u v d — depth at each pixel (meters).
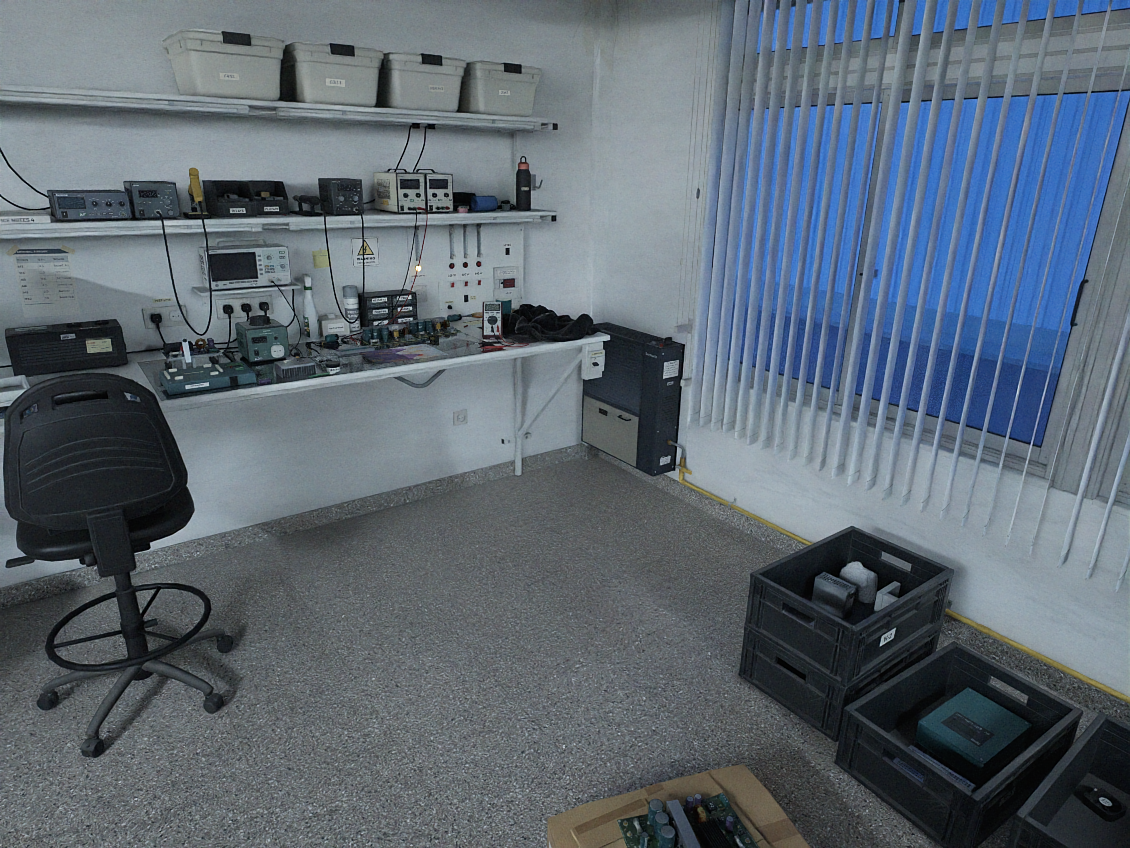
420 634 2.798
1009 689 2.575
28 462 1.880
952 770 2.203
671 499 3.974
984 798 1.868
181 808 2.032
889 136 2.614
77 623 2.816
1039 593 2.563
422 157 3.398
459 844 1.944
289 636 2.769
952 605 2.834
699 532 3.624
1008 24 2.384
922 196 2.582
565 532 3.593
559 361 4.218
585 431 4.325
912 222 2.578
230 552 3.343
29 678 2.517
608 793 2.112
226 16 2.789
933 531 2.842
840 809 2.077
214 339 3.027
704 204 3.484
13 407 1.831
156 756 2.204
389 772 2.167
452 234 3.524
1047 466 2.495
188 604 2.950
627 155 3.853
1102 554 2.381
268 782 2.122
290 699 2.448
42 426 1.862
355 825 1.992
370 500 3.727
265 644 2.720
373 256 3.325
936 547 2.844
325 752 2.234
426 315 3.566
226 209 2.738
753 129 3.046
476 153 3.552
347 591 3.064
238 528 3.373
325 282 3.231
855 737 2.148
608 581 3.181
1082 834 2.000
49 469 1.901
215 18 2.770
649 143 3.707
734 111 3.168
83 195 2.412
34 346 2.499
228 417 3.211
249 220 2.709
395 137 3.298
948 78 2.527
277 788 2.103
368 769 2.175
